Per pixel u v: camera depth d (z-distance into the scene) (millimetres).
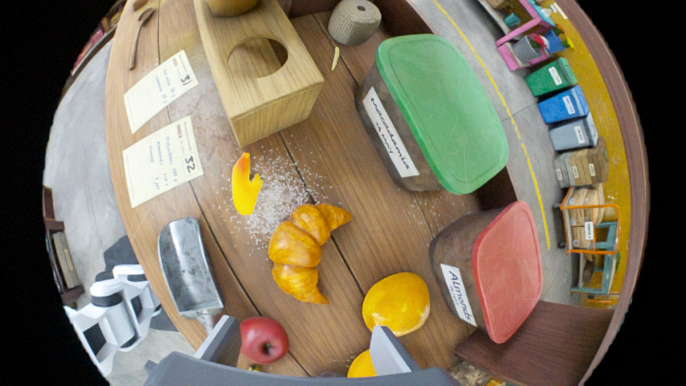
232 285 298
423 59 261
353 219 351
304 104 278
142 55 261
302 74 229
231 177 309
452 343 389
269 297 310
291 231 281
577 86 1342
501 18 1624
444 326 385
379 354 112
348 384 61
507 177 340
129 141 260
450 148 259
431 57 266
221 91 206
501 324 274
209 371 53
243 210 307
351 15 299
